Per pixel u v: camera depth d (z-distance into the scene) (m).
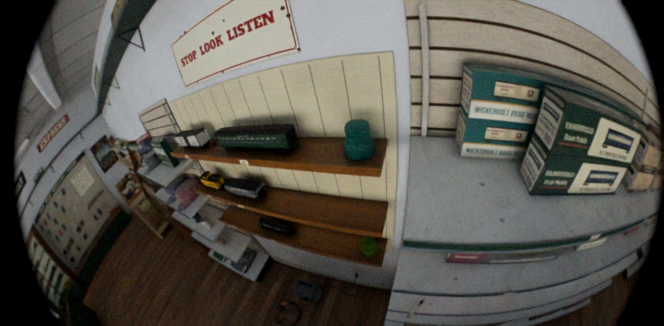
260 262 1.822
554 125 0.209
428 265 0.524
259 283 1.729
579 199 0.216
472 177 0.374
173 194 1.225
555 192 0.254
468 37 0.341
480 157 0.415
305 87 0.572
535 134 0.279
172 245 2.195
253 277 1.678
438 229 0.301
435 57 0.403
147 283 1.587
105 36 0.676
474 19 0.311
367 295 1.515
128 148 1.689
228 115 0.754
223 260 1.840
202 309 1.431
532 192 0.282
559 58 0.240
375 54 0.451
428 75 0.428
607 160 0.139
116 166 2.612
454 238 0.278
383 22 0.402
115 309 1.000
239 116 0.737
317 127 0.654
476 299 0.622
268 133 0.581
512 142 0.357
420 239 0.294
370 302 1.455
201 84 0.706
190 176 1.348
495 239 0.250
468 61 0.376
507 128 0.345
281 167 0.589
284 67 0.548
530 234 0.227
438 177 0.398
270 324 1.356
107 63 0.626
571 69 0.231
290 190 0.926
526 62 0.304
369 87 0.513
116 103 1.305
